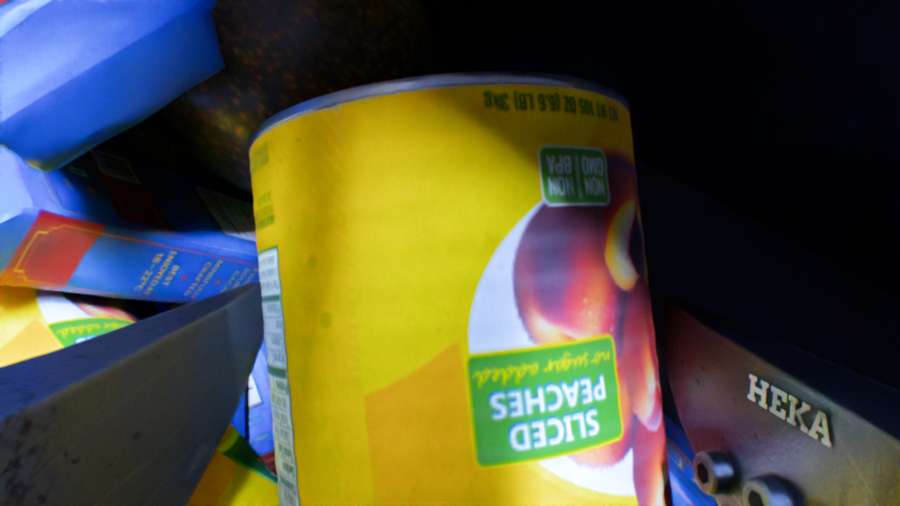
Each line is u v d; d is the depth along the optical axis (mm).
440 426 78
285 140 89
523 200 81
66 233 108
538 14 137
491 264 79
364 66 126
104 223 112
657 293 206
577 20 132
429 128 80
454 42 195
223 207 155
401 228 80
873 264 186
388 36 128
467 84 80
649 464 90
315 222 85
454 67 213
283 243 90
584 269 84
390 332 80
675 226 207
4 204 99
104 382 64
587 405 82
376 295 80
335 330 83
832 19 86
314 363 86
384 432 80
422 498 78
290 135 88
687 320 91
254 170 99
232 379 91
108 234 113
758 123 132
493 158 80
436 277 79
